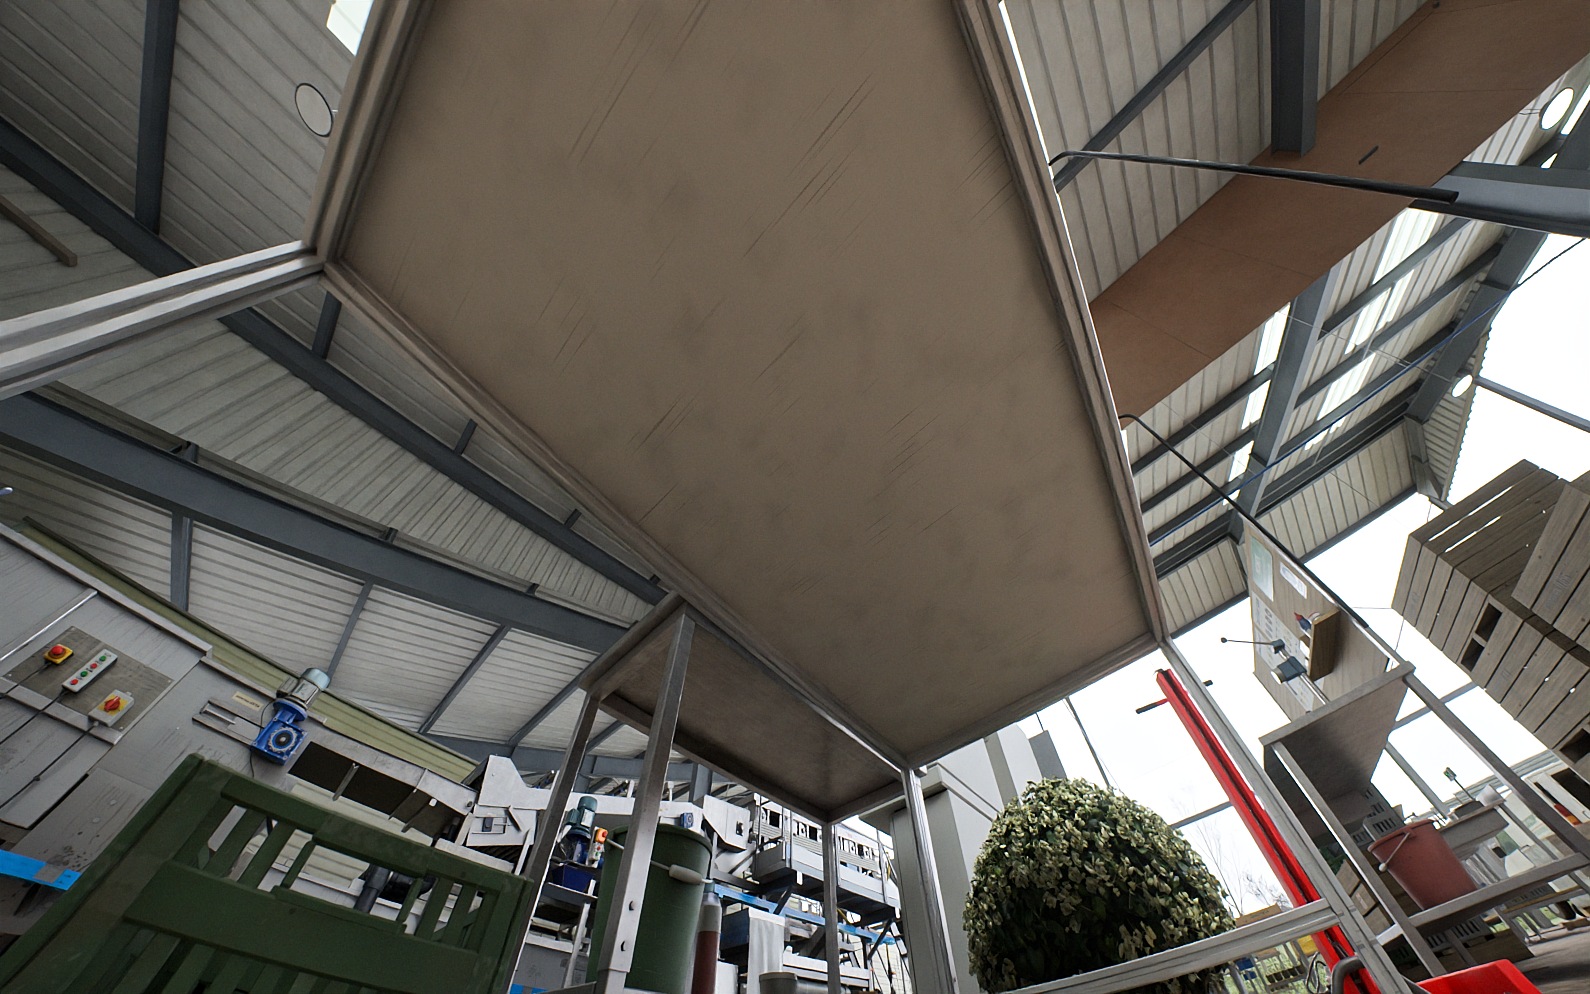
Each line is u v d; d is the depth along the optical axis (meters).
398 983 0.393
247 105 4.047
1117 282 6.198
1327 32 4.638
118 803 1.773
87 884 0.274
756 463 0.671
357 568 4.801
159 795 0.326
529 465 0.623
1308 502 11.321
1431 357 8.786
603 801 3.993
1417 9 4.550
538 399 0.602
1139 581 0.837
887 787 1.684
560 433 0.632
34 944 0.246
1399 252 6.224
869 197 0.486
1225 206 5.394
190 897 0.314
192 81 3.859
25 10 3.379
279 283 0.425
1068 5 4.393
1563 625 2.219
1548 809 1.131
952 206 0.493
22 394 3.132
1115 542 0.792
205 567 5.021
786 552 0.773
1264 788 0.688
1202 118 5.105
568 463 0.660
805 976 4.930
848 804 1.768
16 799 1.542
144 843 0.307
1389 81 4.400
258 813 0.374
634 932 0.617
